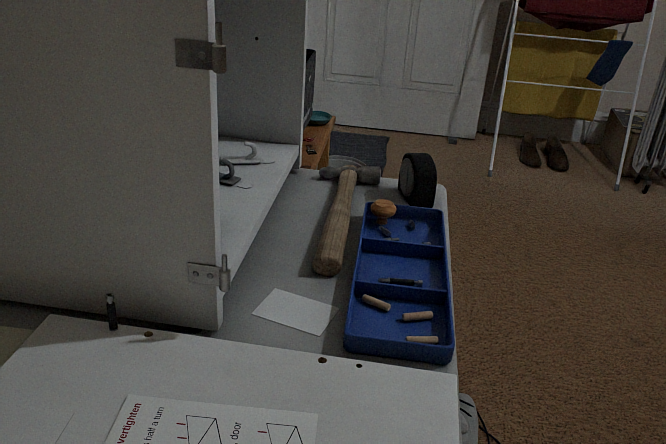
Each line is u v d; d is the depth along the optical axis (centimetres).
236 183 75.4
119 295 55.9
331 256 65.9
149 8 43.3
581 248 225.7
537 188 270.8
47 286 56.7
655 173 286.1
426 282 66.5
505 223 239.3
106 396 47.3
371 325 59.3
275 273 66.7
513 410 151.5
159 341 53.3
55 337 52.9
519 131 329.6
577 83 292.8
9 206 53.1
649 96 314.2
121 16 43.8
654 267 217.0
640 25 299.2
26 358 50.4
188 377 49.7
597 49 285.3
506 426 146.7
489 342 174.2
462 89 307.6
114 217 52.0
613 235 236.3
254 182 76.0
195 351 52.5
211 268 52.8
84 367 50.0
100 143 48.9
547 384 160.5
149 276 54.4
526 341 175.7
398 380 51.0
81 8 44.0
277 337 57.3
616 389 160.5
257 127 87.7
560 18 263.6
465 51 299.2
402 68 306.8
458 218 240.5
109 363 50.6
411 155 82.0
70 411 45.8
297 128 86.8
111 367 50.2
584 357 171.1
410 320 60.0
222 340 54.0
